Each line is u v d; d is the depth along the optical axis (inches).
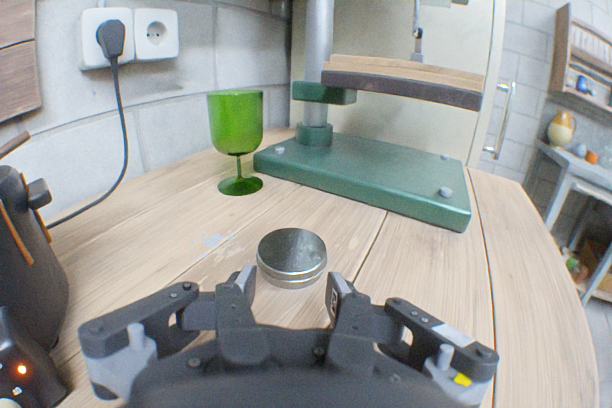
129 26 10.55
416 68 9.83
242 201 13.25
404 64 10.04
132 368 2.02
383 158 16.12
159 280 7.97
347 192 13.47
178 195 13.71
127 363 2.06
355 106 24.79
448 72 9.13
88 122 11.81
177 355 2.17
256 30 21.79
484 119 18.48
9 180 3.98
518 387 4.20
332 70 11.99
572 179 31.79
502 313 6.63
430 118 21.21
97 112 12.09
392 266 9.14
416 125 22.22
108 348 2.04
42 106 8.87
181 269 8.58
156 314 2.89
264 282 8.33
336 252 9.85
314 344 2.75
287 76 28.67
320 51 14.77
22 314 3.55
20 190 4.43
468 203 10.99
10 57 5.79
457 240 10.53
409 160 16.11
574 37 27.86
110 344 2.08
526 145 51.12
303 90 15.93
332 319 4.83
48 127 9.55
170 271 8.42
